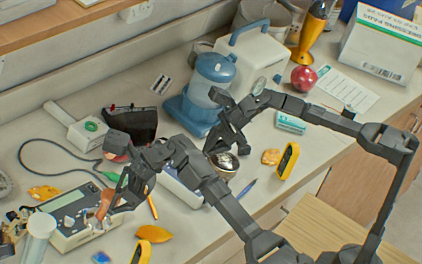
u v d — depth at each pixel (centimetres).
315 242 263.5
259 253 187.2
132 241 233.6
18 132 250.2
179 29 296.9
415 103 327.8
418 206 436.9
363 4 327.1
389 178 380.3
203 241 241.2
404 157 229.4
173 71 292.3
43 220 201.6
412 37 320.3
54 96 262.1
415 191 444.7
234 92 277.1
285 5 318.8
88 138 249.7
